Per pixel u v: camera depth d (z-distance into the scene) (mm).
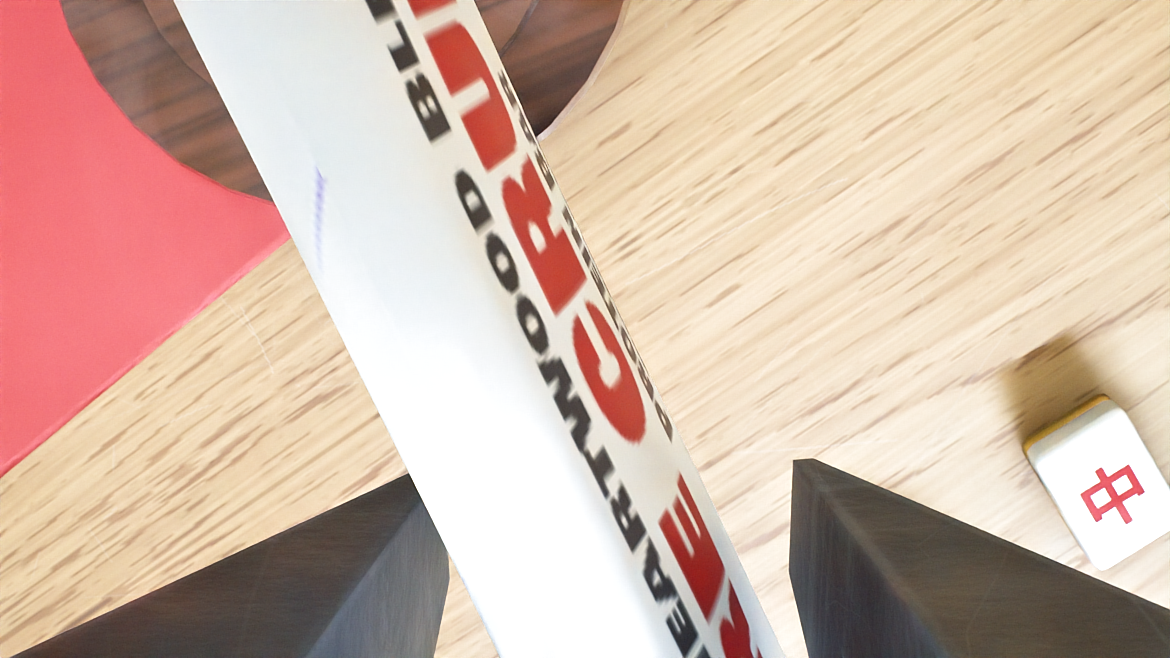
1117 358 390
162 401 395
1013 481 395
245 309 391
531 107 364
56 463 398
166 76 364
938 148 383
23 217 388
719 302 389
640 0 379
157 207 388
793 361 391
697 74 381
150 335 392
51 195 387
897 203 385
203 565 401
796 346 390
